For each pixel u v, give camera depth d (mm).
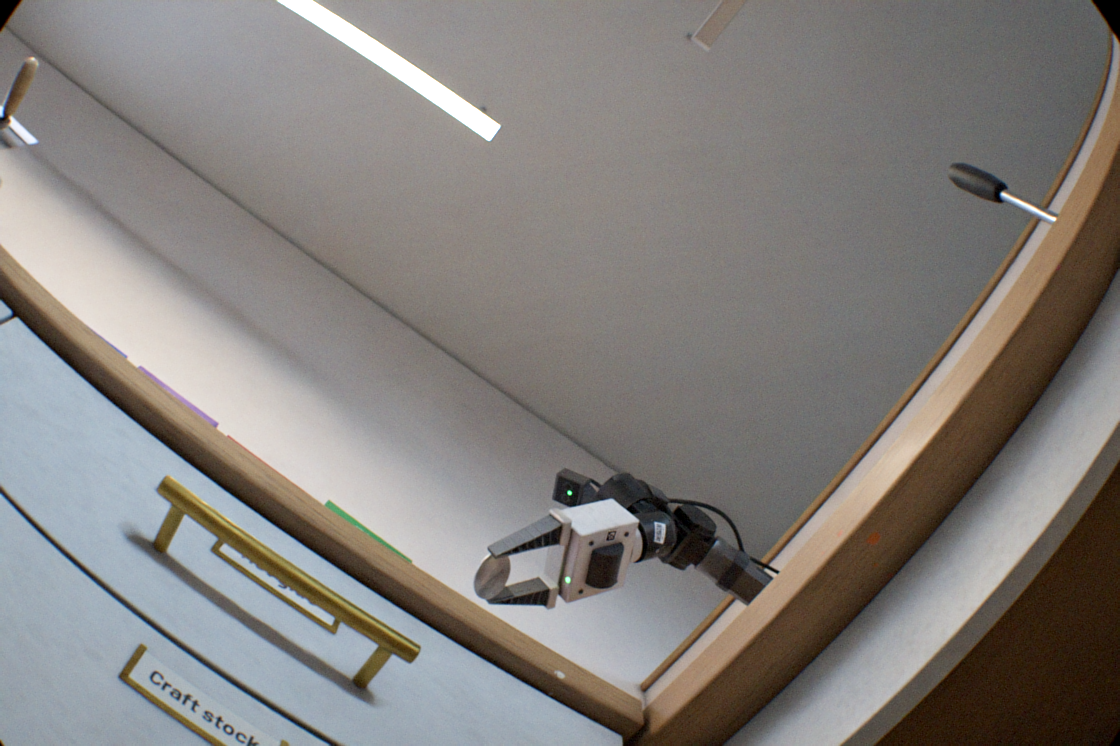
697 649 1921
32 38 2744
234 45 2849
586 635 2078
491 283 3150
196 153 2983
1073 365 418
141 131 2945
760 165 3000
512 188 3038
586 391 3281
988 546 408
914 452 454
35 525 324
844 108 2921
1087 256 409
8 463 334
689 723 508
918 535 465
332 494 1858
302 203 3053
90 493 371
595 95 2928
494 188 3038
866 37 2826
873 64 2860
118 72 2857
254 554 375
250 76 2892
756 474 3388
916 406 1722
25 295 431
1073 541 469
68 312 456
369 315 3011
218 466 462
